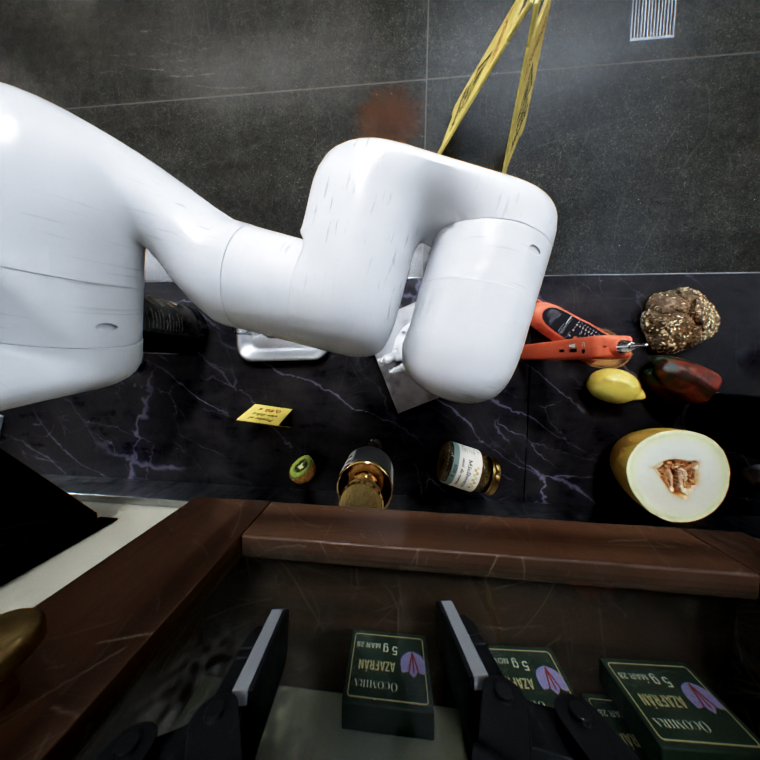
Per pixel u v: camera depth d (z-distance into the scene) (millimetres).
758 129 1191
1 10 1487
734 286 447
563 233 1290
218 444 551
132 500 498
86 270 147
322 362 520
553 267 1304
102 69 1454
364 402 517
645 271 1267
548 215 170
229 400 543
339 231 165
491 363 174
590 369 476
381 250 171
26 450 595
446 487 513
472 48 1279
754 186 1206
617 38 1221
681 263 1251
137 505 500
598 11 1221
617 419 477
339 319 177
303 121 1372
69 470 588
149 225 161
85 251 144
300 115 1371
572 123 1258
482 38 1272
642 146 1237
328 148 1368
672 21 1200
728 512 469
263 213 1420
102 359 165
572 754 63
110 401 568
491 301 169
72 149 134
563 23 1237
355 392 518
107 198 146
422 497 512
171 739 68
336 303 172
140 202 156
